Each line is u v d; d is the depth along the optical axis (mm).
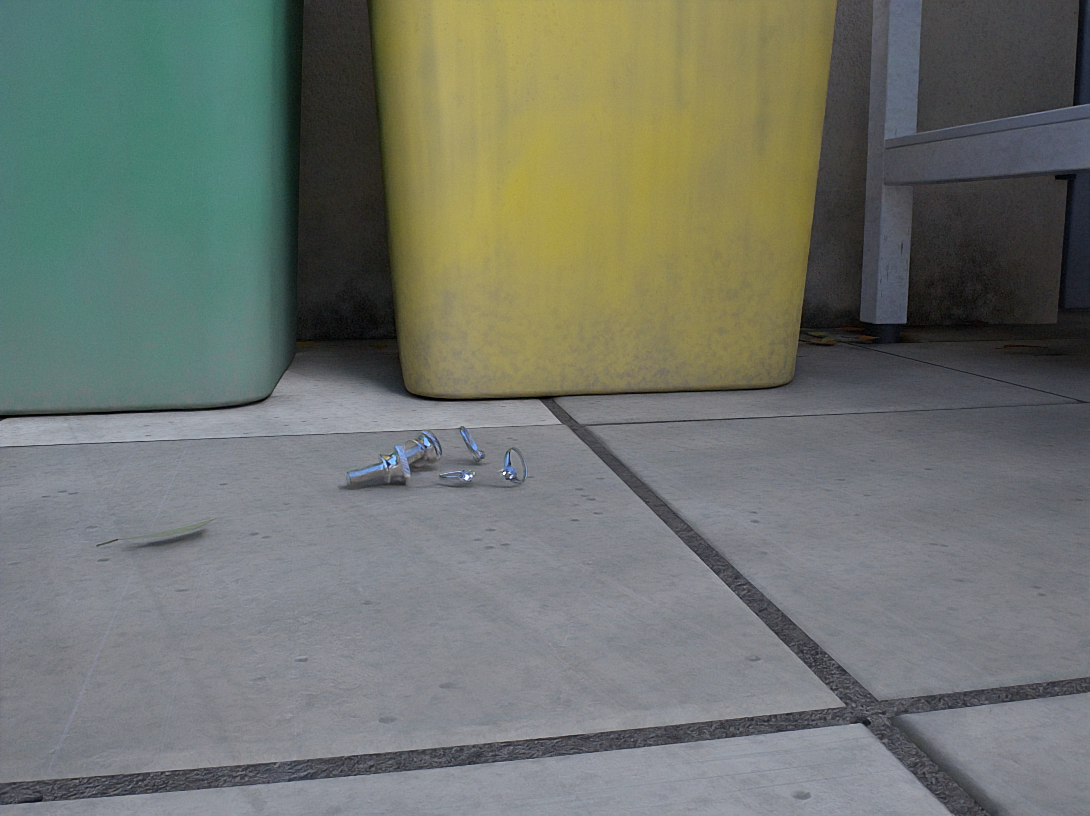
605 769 235
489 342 738
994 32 1255
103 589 352
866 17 1221
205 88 661
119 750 241
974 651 299
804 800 220
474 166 705
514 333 740
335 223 1152
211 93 663
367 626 320
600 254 737
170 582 360
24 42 633
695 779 230
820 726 258
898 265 1117
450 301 726
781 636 316
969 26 1247
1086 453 560
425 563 381
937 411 694
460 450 577
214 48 657
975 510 449
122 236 674
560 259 733
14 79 638
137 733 250
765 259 761
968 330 1254
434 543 405
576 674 285
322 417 691
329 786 228
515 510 453
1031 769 231
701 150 732
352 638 310
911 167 1034
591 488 491
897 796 221
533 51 693
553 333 745
